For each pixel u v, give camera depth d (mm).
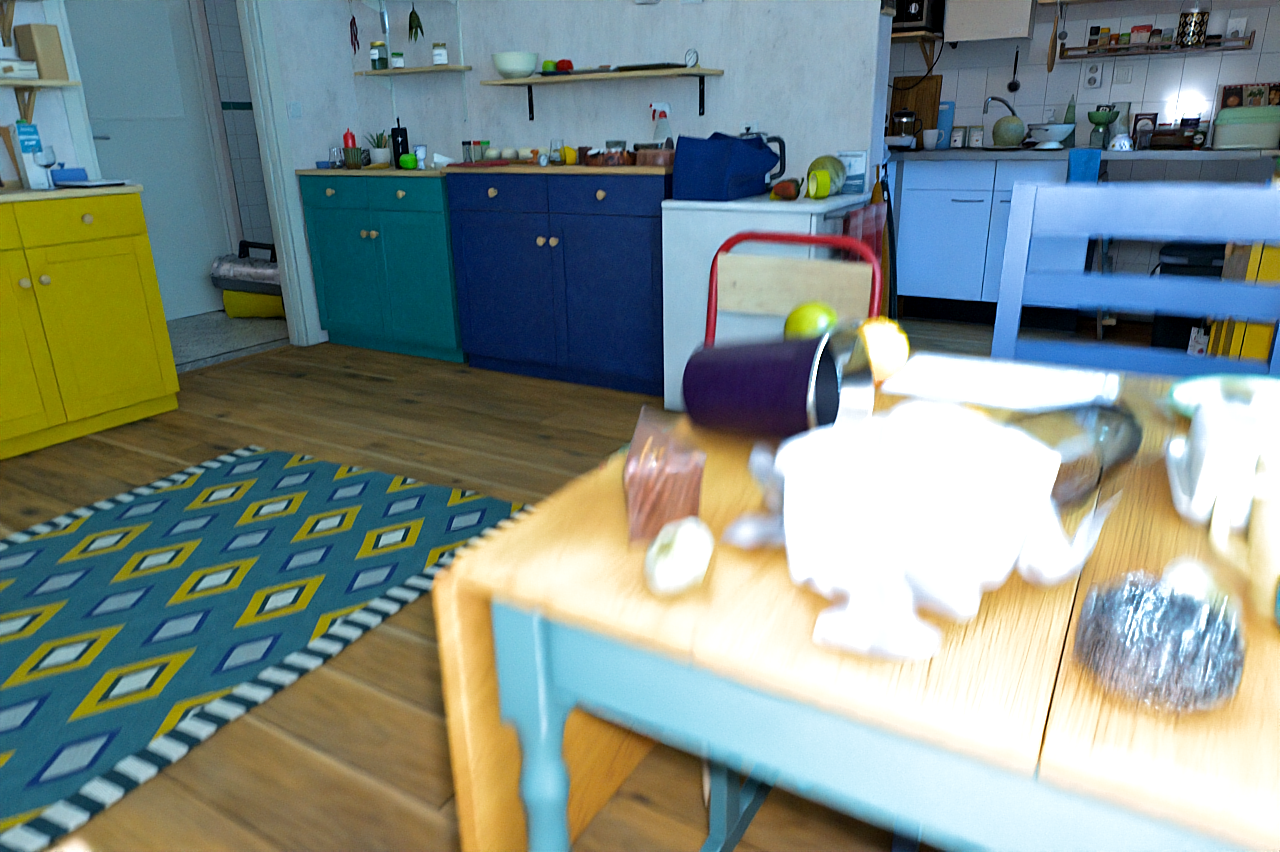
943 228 4414
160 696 1689
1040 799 476
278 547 2286
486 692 698
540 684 650
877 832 1334
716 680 573
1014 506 564
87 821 1392
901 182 4466
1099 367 1342
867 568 514
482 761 708
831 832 1336
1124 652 462
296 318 4429
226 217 5418
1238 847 428
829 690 493
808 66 3252
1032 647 509
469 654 671
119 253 3173
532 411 3352
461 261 3787
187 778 1480
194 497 2615
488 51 3980
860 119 3210
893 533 578
